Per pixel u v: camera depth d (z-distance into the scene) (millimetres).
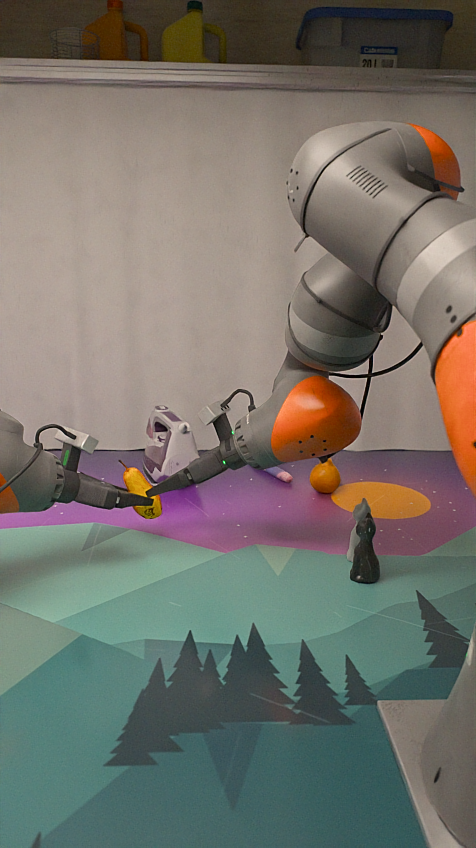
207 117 1508
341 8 1607
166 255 1588
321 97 1505
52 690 768
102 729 706
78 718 722
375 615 938
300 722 721
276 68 1438
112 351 1645
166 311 1627
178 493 1408
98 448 1718
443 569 1080
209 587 1011
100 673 800
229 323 1646
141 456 1663
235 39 1968
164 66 1428
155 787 630
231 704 748
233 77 1440
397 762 661
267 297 1619
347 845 571
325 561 1103
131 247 1586
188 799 617
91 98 1487
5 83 1471
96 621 913
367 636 886
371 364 995
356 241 664
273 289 1615
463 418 504
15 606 949
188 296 1613
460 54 1987
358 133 694
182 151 1521
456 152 1551
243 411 1712
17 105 1488
